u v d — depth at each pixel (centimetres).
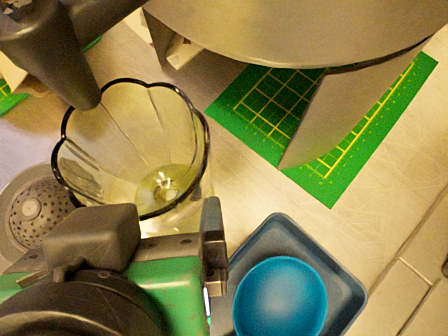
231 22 13.9
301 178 32.7
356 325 27.4
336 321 27.7
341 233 31.1
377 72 18.3
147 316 9.0
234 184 32.6
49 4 11.7
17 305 7.8
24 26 11.3
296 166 33.0
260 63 16.6
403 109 35.4
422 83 36.6
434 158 33.8
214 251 13.9
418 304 28.0
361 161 33.4
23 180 32.2
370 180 32.9
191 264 10.9
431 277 28.8
